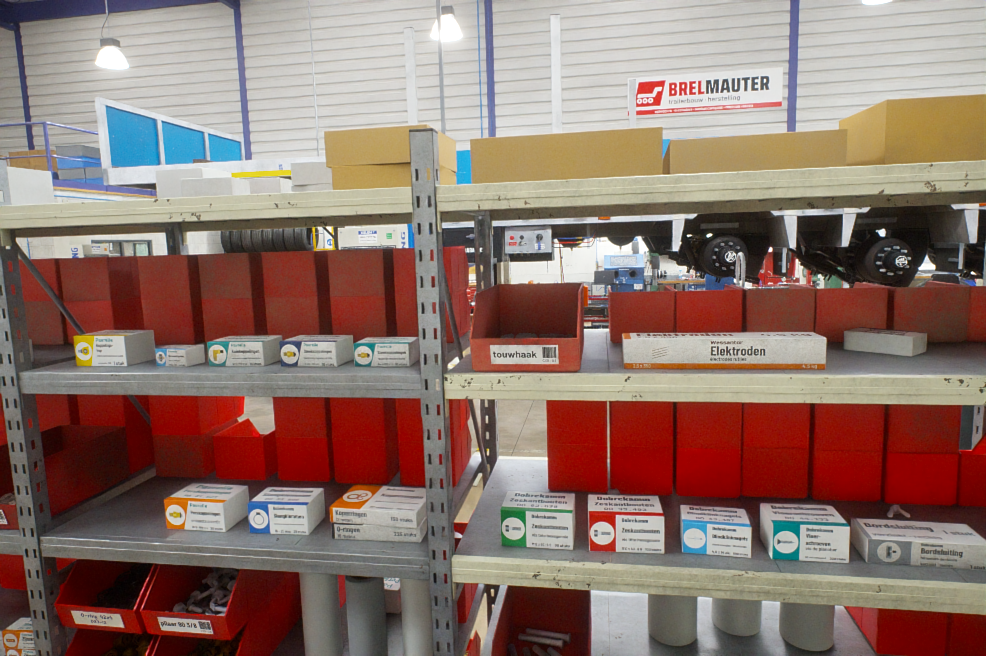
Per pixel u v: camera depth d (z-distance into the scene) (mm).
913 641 1473
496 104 14107
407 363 1291
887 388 1073
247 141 15173
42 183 1522
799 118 13118
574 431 1545
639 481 1530
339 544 1328
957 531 1200
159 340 1696
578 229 6201
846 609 1675
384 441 1629
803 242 5850
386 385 1223
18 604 1820
